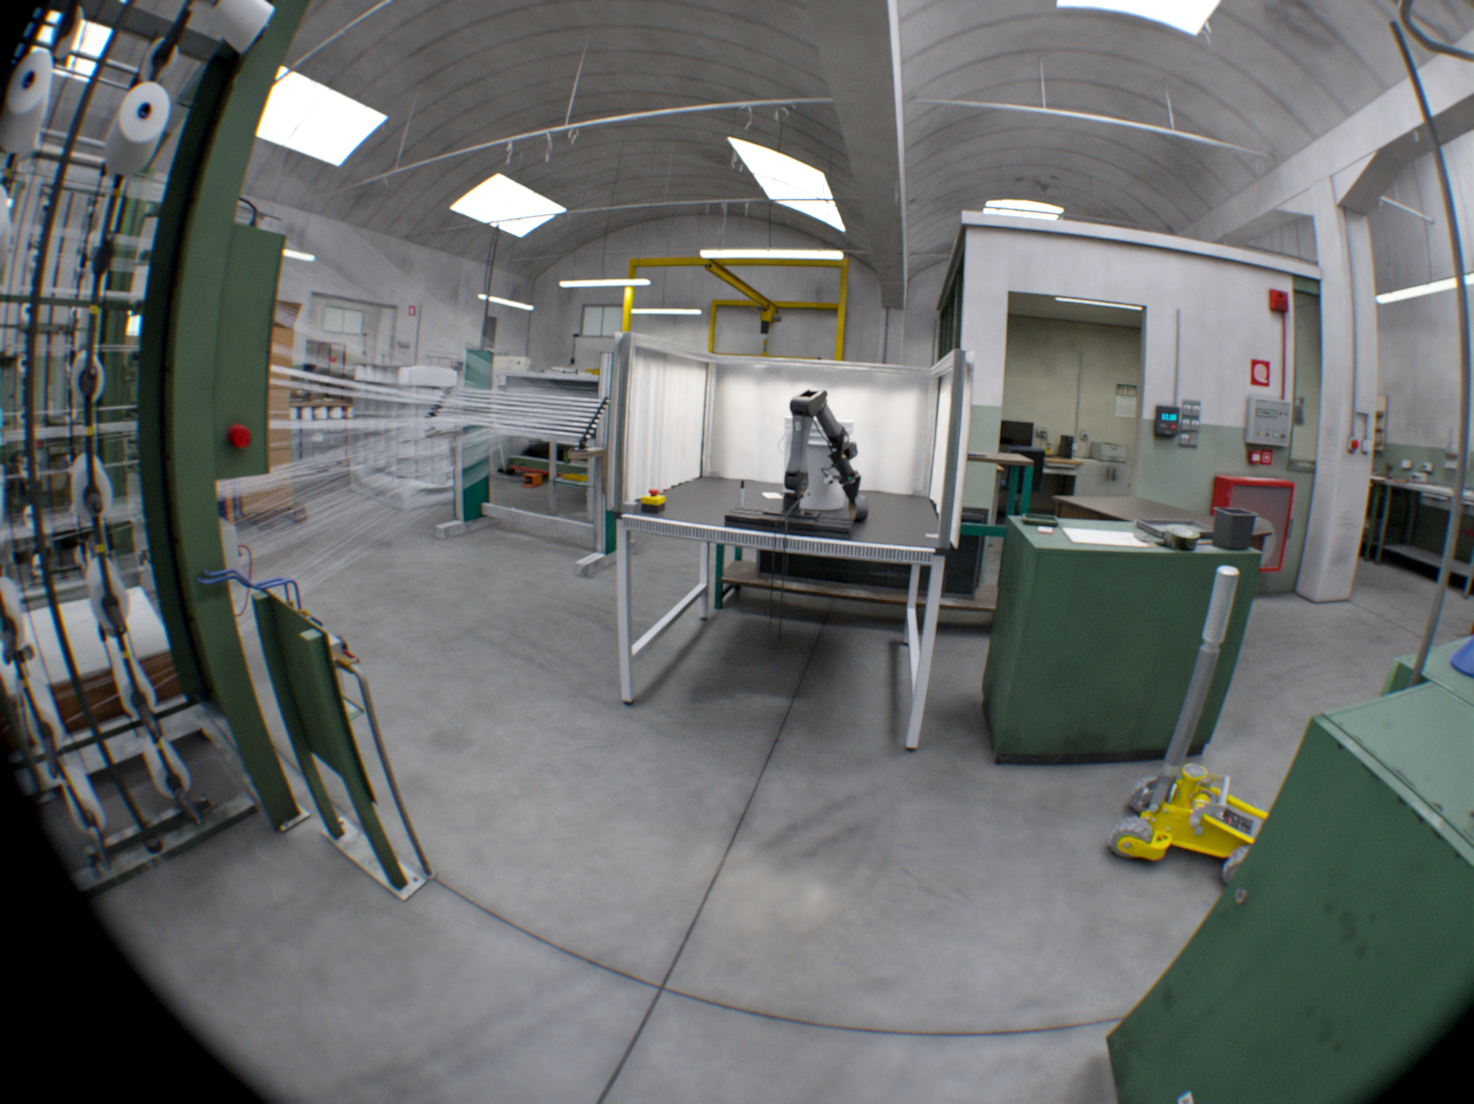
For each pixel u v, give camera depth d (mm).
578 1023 520
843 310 7056
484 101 5654
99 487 410
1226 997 276
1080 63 3758
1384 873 180
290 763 897
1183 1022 311
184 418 610
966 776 1562
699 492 2340
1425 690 358
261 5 462
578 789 1319
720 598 2970
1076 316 6271
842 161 5643
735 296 11036
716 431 2832
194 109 672
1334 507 2787
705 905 957
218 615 663
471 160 6966
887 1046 558
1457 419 2815
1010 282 3474
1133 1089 267
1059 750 1572
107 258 350
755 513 1840
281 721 1049
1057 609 1572
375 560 2724
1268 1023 171
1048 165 5969
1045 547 1579
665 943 811
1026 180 6523
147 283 677
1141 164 5053
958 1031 582
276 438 2756
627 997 627
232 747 723
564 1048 442
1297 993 171
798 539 1711
